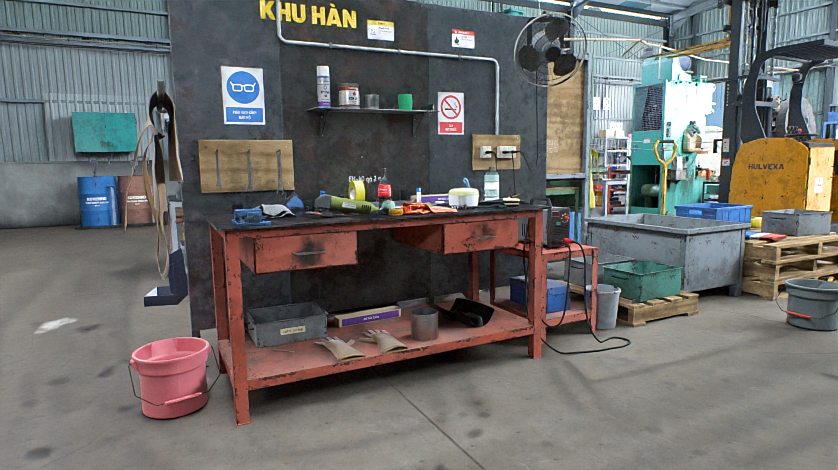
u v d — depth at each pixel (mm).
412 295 3206
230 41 2593
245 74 2640
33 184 9231
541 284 2721
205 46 2545
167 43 9968
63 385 2512
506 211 2534
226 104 2615
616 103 15355
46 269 5413
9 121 9066
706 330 3160
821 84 12618
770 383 2406
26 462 1858
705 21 14938
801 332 3096
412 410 2200
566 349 2881
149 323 3485
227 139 2636
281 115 2741
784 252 4215
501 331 2645
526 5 13493
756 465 1768
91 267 5482
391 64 2984
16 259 6043
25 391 2451
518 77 3382
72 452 1918
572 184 4703
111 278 4921
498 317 2883
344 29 2841
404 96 2906
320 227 2159
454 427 2054
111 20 9582
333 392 2386
